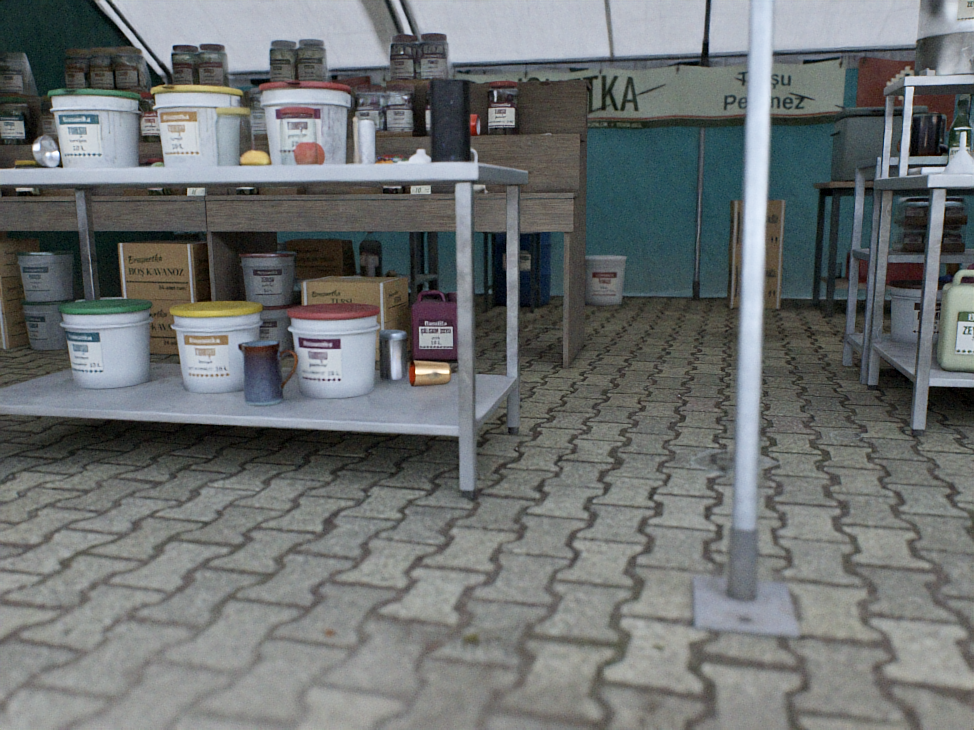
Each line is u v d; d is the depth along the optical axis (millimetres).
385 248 6838
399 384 2656
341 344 2438
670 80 6121
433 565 1801
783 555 1838
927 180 2578
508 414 2776
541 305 6073
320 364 2448
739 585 1607
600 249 6517
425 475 2376
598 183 6436
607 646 1471
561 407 3133
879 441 2674
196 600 1646
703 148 6173
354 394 2489
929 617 1561
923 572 1752
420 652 1456
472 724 1255
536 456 2544
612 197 6427
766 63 1596
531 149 3890
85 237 2964
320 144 2518
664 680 1363
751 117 1603
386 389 2587
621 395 3316
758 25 1596
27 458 2560
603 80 6205
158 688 1350
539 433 2802
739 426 1614
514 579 1728
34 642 1498
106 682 1368
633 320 5348
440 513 2089
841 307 5875
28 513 2114
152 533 1977
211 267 4085
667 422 2915
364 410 2333
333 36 6289
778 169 6179
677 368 3829
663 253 6428
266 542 1920
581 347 4356
